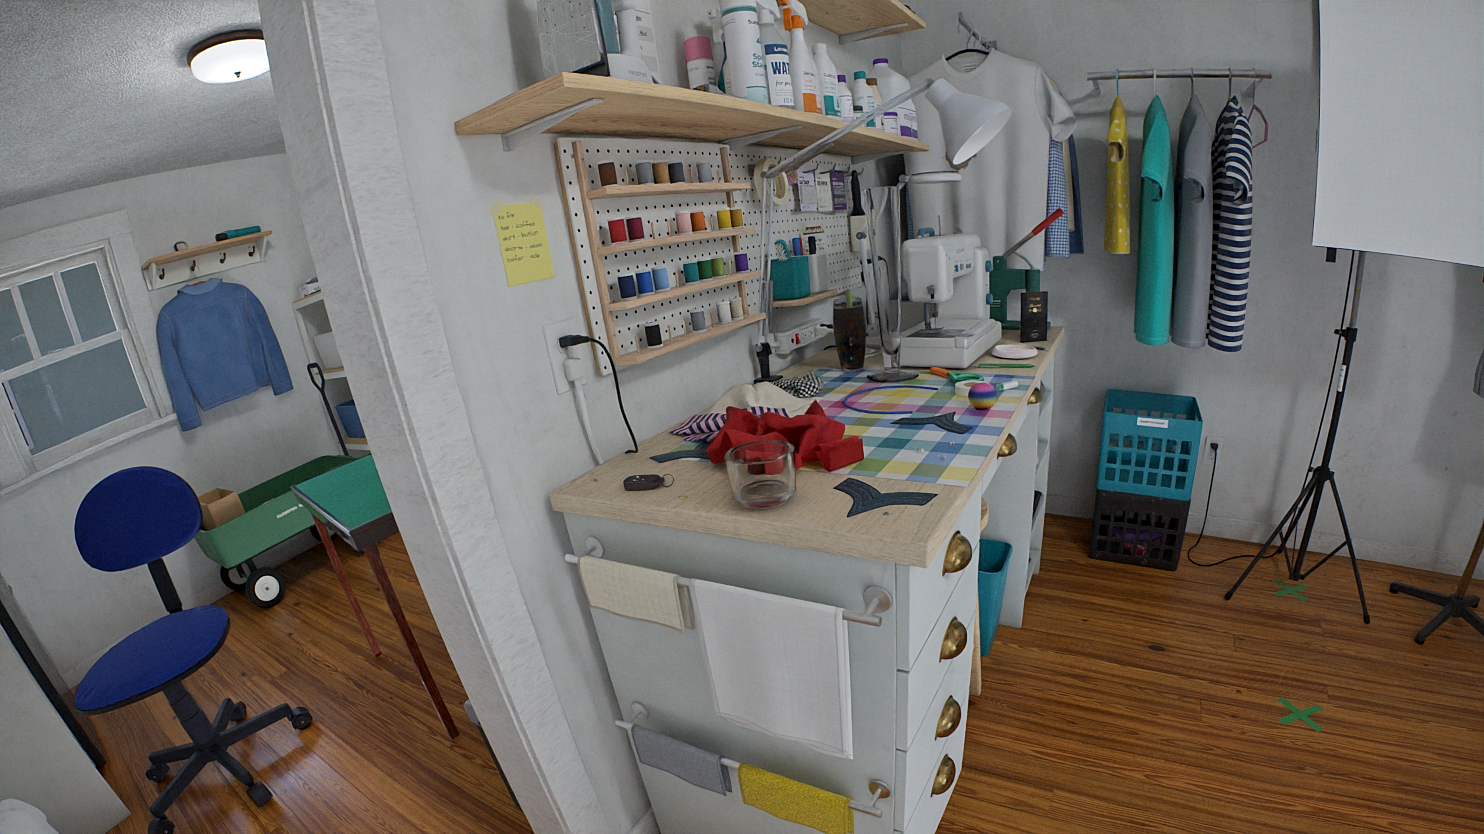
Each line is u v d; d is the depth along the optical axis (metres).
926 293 1.316
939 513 0.750
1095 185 1.900
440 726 1.842
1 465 1.891
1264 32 1.366
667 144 1.061
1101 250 1.999
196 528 1.680
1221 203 1.409
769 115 0.993
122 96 1.370
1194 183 1.352
